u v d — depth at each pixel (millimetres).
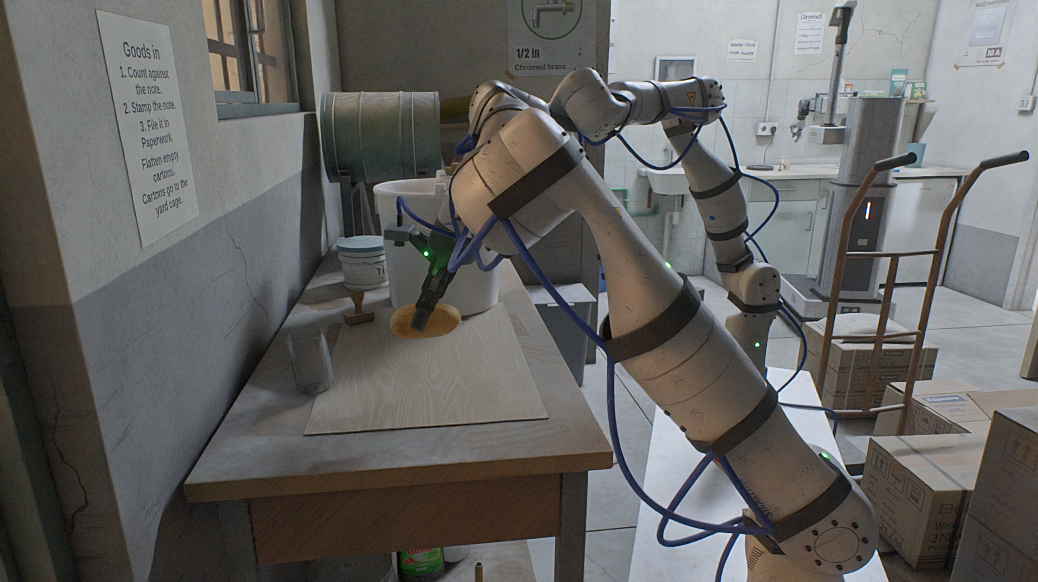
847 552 534
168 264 815
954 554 1596
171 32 857
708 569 887
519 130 469
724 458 516
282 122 1505
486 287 1385
